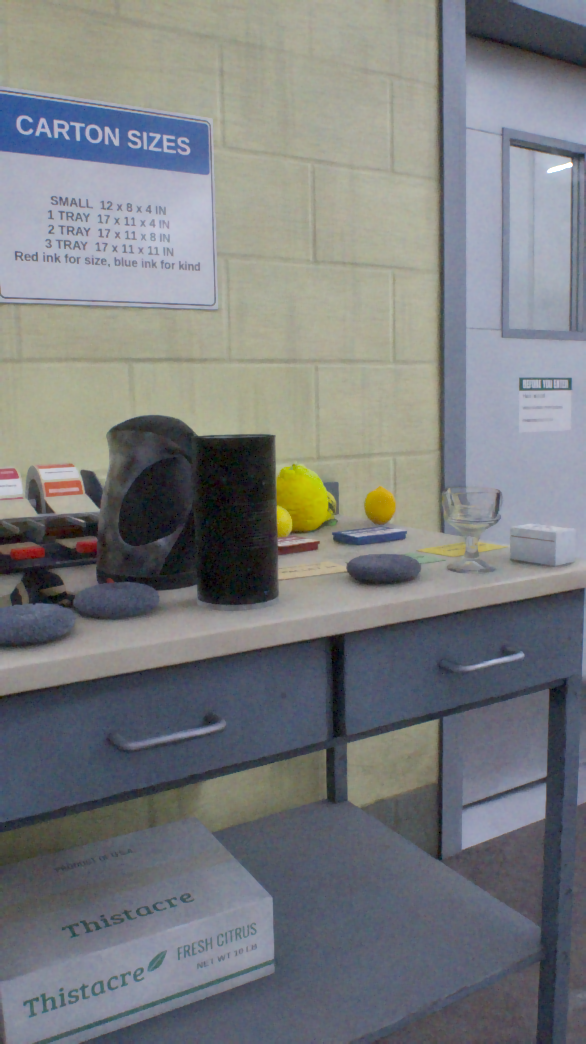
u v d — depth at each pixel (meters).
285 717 0.990
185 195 1.602
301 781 1.890
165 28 1.548
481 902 1.465
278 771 1.855
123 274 1.557
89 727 0.868
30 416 1.501
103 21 1.489
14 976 1.093
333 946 1.354
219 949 1.237
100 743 0.876
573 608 1.227
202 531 1.002
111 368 1.568
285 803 1.874
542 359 2.359
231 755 0.958
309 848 1.663
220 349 1.677
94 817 1.645
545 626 1.201
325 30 1.719
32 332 1.488
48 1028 1.121
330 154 1.757
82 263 1.517
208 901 1.262
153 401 1.617
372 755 1.986
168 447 1.086
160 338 1.611
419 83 1.852
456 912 1.438
